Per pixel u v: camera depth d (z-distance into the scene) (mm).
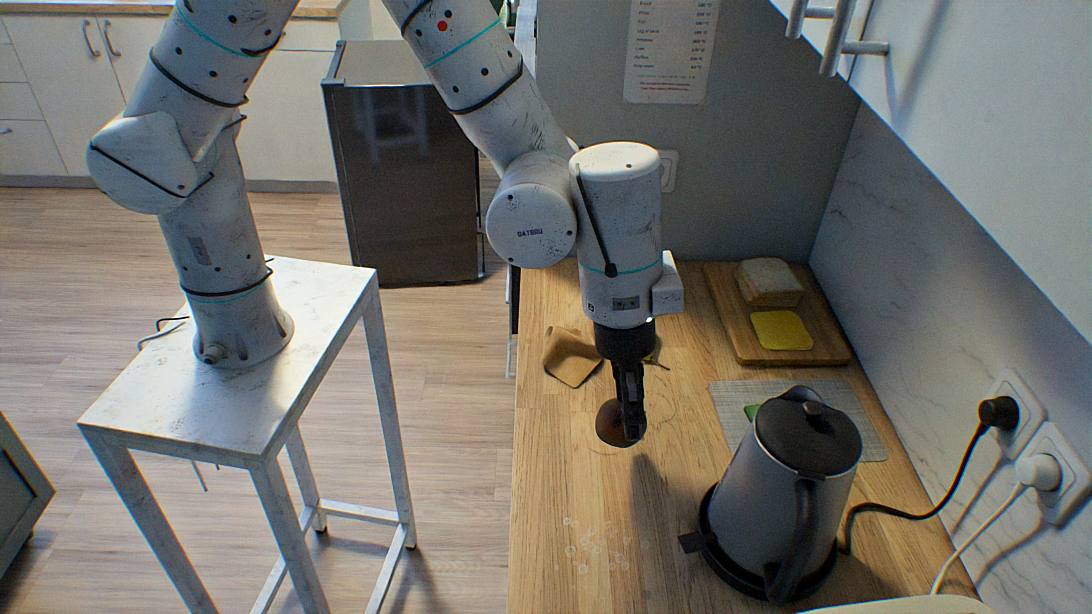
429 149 2376
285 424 998
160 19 2730
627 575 850
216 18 694
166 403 1002
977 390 855
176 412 989
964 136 391
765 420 766
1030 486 713
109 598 1704
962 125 393
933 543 898
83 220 3061
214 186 926
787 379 1134
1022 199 342
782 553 788
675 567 860
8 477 1627
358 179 2414
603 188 695
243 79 762
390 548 1701
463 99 764
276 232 3035
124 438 974
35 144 3070
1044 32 328
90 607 1683
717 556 855
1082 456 685
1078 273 305
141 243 2934
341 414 2217
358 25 3053
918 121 439
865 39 512
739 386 1115
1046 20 327
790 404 786
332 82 2195
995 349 823
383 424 1520
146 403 1000
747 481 780
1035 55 334
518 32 1423
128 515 1893
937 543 898
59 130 3028
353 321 1209
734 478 808
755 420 772
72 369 2328
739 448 810
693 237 1364
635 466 983
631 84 1164
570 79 1160
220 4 685
